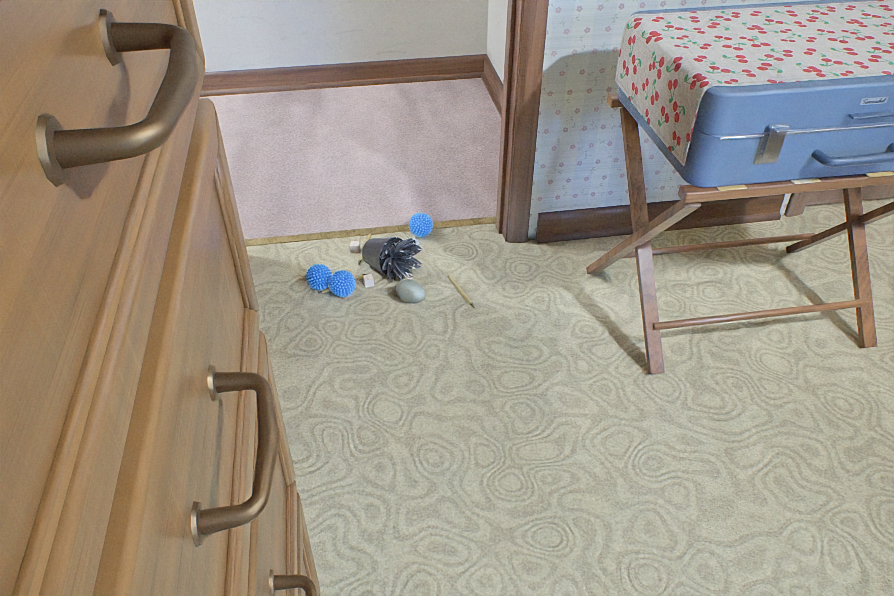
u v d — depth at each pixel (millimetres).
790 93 1222
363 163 2391
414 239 1893
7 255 165
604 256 1793
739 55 1330
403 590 1262
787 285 1900
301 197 2233
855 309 1827
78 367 200
